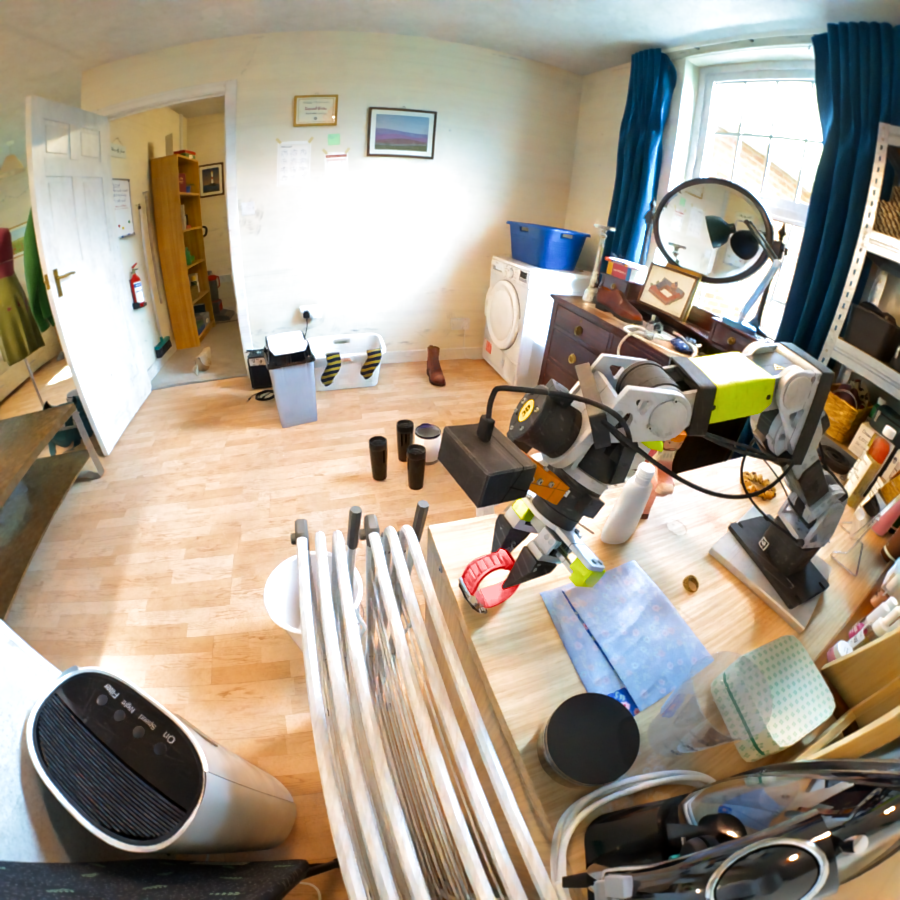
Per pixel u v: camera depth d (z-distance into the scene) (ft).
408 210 7.410
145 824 0.831
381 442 5.494
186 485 5.244
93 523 4.279
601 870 0.496
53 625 2.861
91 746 1.024
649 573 1.592
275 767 2.452
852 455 2.655
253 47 4.222
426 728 0.912
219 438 6.337
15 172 4.608
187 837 0.890
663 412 0.980
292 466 5.879
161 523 4.545
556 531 1.217
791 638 1.057
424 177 7.052
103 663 2.756
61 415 4.056
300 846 1.919
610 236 6.685
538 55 5.505
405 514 5.245
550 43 4.841
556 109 6.668
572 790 0.861
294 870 1.170
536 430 1.081
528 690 1.153
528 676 1.196
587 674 1.195
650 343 4.287
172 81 4.031
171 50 3.581
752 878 0.212
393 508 5.321
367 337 8.653
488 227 8.144
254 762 2.444
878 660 0.780
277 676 3.187
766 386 0.934
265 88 4.880
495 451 0.929
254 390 7.908
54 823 0.733
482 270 8.760
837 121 2.062
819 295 3.177
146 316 7.841
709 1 2.167
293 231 6.912
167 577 3.867
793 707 0.830
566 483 1.195
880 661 0.770
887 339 2.143
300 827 2.057
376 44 4.930
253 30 3.887
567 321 5.873
